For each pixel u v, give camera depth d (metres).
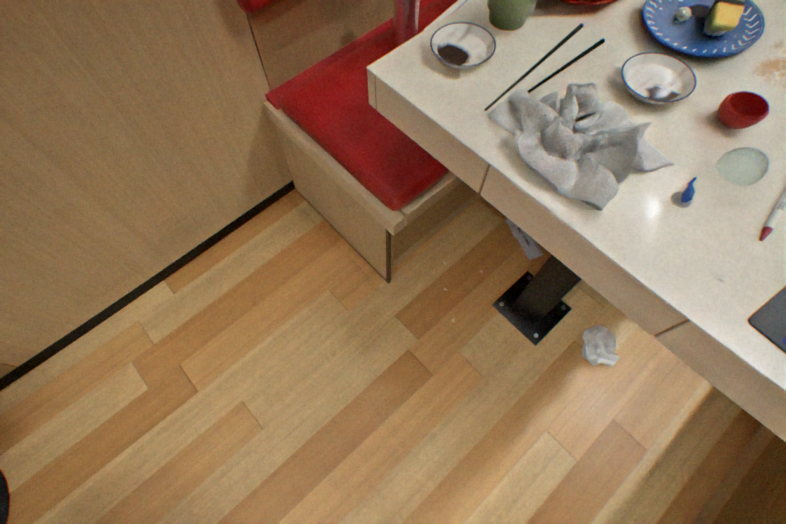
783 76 0.559
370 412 1.057
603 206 0.466
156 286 1.210
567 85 0.539
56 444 1.035
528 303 1.089
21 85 0.670
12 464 1.019
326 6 0.945
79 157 0.802
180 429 1.045
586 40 0.597
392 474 0.996
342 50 1.059
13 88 0.666
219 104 0.929
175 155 0.942
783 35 0.591
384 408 1.060
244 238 1.274
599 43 0.586
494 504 0.968
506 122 0.527
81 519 0.968
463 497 0.974
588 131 0.503
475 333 1.140
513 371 1.095
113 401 1.076
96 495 0.987
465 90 0.560
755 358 0.405
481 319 1.156
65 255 0.928
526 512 0.960
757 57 0.575
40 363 1.114
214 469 1.006
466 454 1.013
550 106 0.529
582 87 0.528
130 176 0.902
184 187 1.023
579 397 1.066
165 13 0.733
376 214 0.890
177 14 0.747
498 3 0.575
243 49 0.878
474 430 1.036
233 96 0.940
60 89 0.706
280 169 1.221
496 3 0.577
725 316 0.423
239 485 0.990
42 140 0.741
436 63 0.582
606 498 0.971
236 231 1.284
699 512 0.955
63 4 0.637
